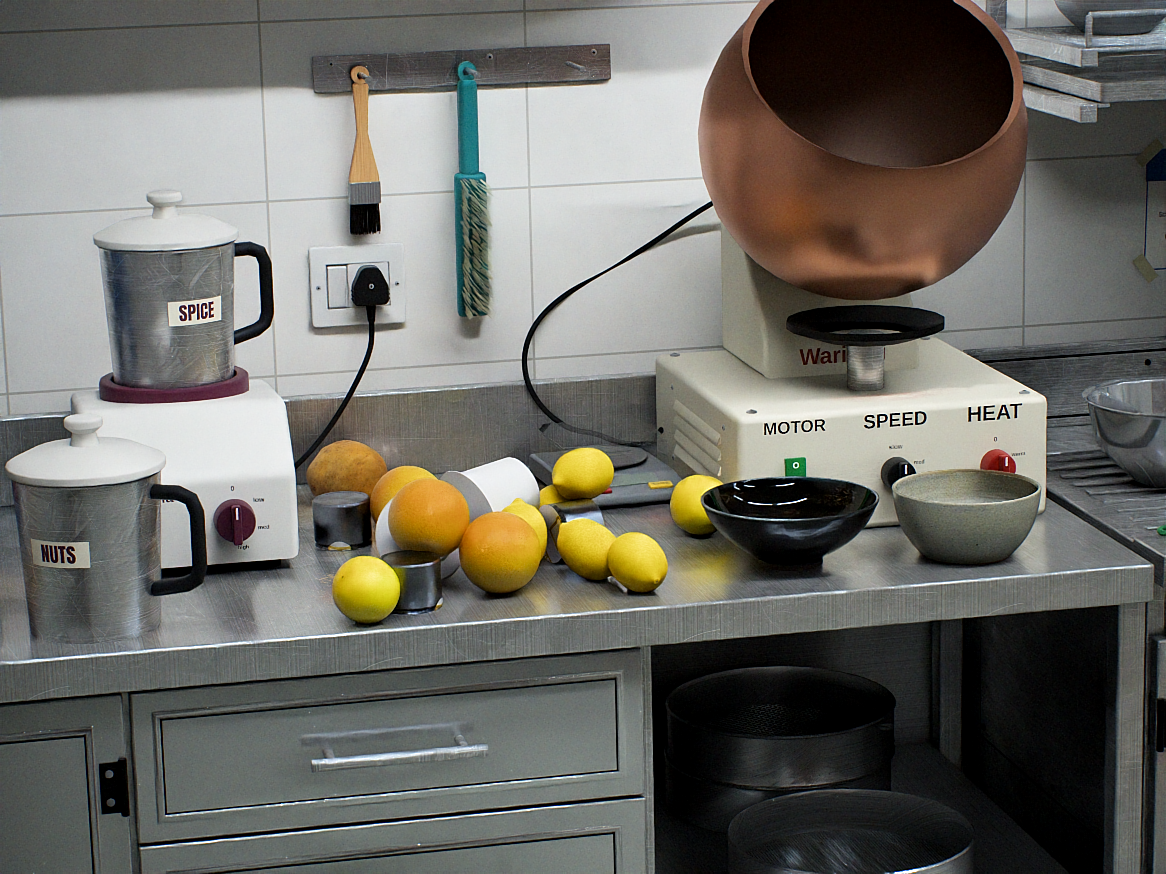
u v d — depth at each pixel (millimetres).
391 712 2831
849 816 3284
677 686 3530
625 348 3458
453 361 3416
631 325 3454
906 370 3273
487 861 2885
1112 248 3566
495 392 3398
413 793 2852
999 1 3444
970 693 3593
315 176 3335
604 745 2886
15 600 2924
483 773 2864
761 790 3290
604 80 3385
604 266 3432
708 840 3301
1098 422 3262
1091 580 2946
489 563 2867
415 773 2849
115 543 2754
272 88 3304
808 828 3282
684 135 3420
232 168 3313
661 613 2853
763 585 2914
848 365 3179
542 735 2869
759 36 3208
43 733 2759
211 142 3302
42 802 2773
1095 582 2948
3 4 3220
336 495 3111
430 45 3333
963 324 3545
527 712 2861
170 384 3044
